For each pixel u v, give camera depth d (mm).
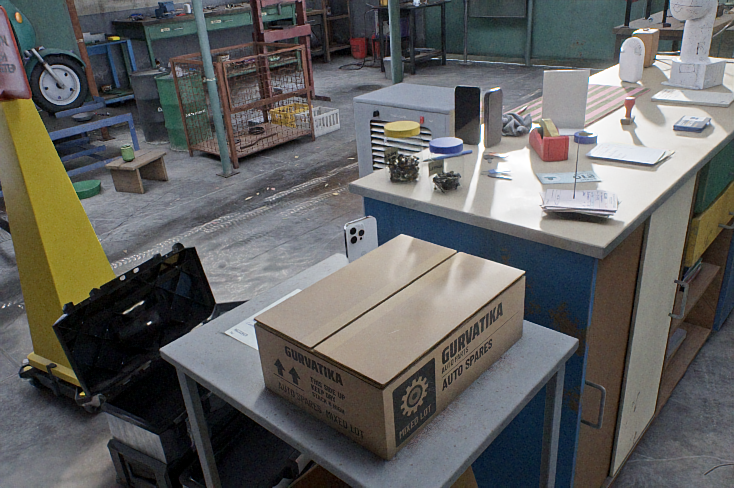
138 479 1730
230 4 6963
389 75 6957
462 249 1237
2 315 2743
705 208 1492
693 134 1498
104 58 6634
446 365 868
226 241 3291
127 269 3071
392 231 1356
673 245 1437
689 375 2050
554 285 1120
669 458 1738
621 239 1057
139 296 1857
